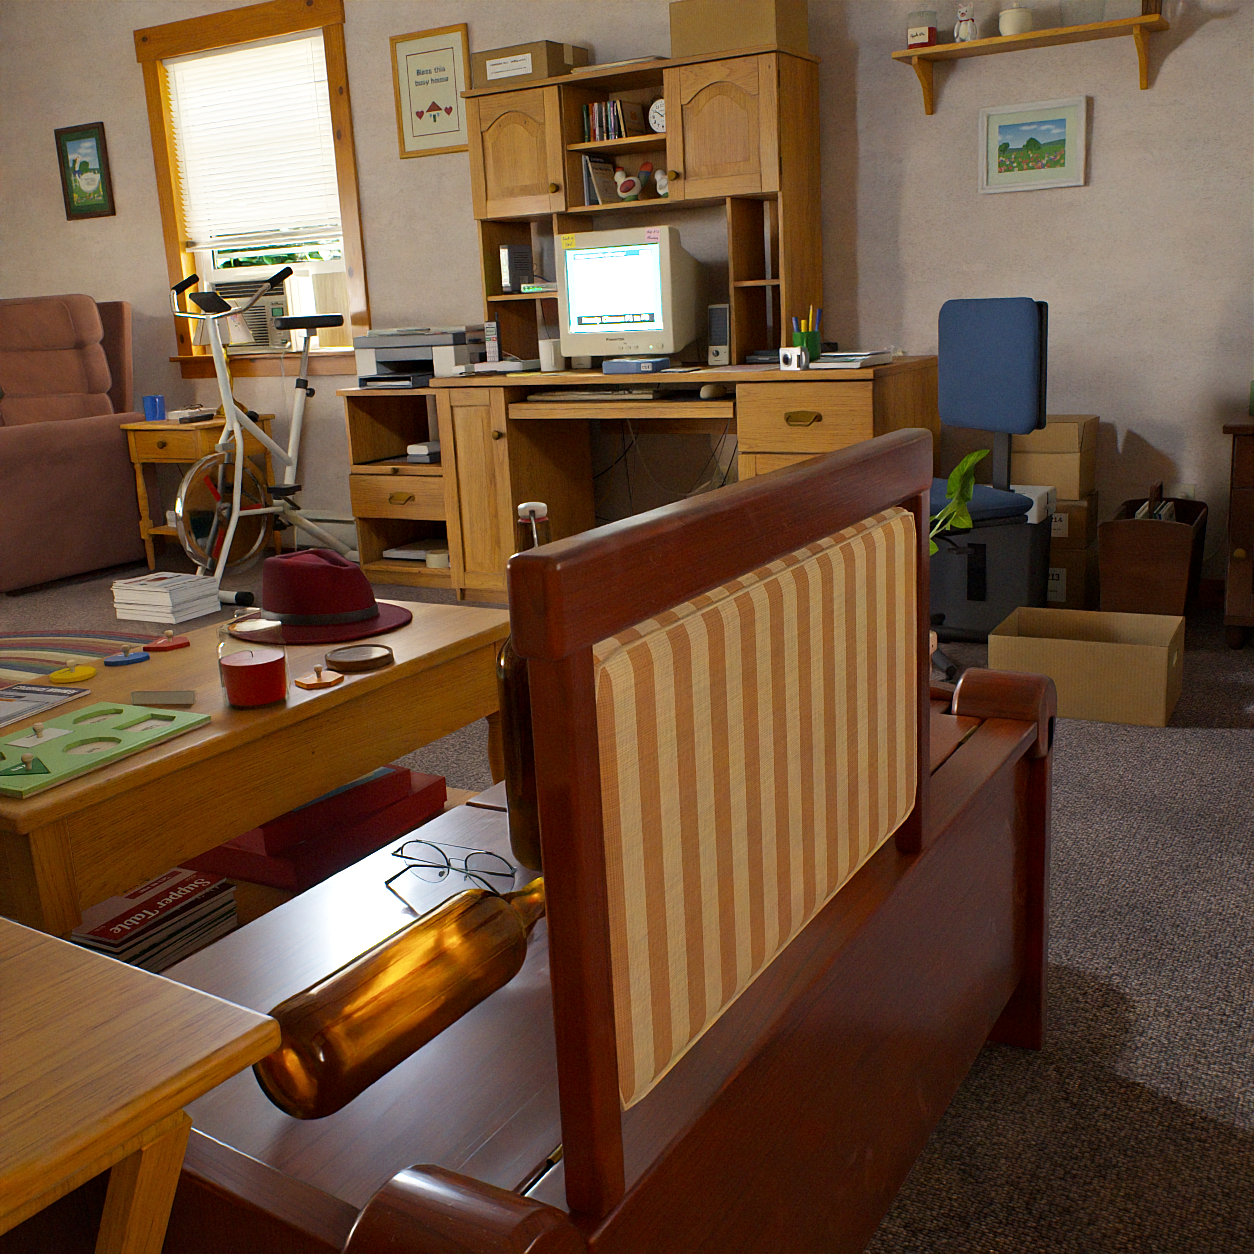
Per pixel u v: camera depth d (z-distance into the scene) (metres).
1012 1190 1.455
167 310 5.764
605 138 4.299
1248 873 2.184
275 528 5.175
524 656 0.681
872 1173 1.220
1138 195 3.761
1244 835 2.330
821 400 3.711
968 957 1.452
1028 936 1.682
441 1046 0.943
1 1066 0.571
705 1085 0.880
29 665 3.964
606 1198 0.755
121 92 5.612
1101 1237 1.377
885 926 1.201
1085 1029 1.758
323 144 5.175
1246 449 3.308
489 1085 0.893
